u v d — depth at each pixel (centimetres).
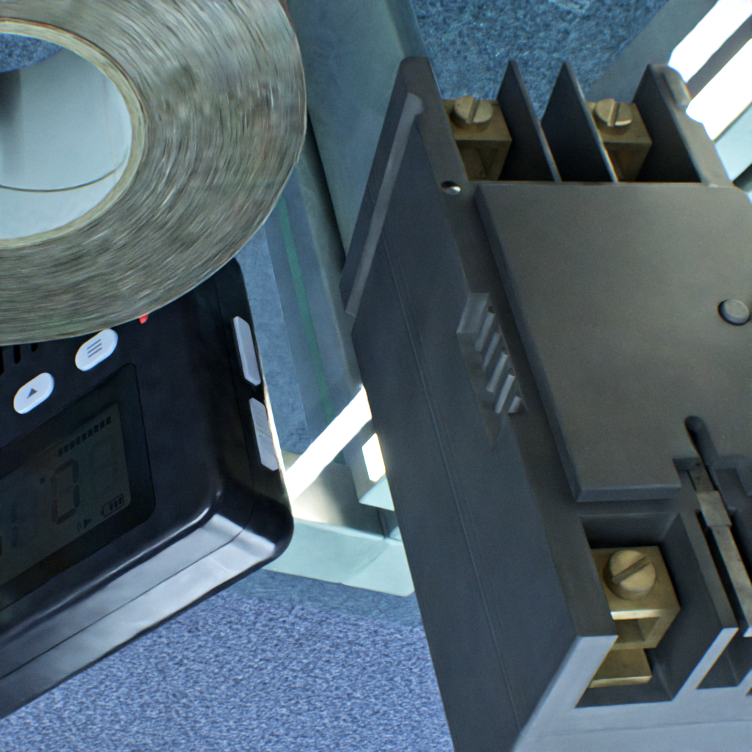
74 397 38.6
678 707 31.2
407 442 37.4
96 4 28.7
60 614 36.4
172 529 34.8
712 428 31.3
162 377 36.9
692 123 37.8
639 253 34.1
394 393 38.3
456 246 33.8
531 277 33.0
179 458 35.5
